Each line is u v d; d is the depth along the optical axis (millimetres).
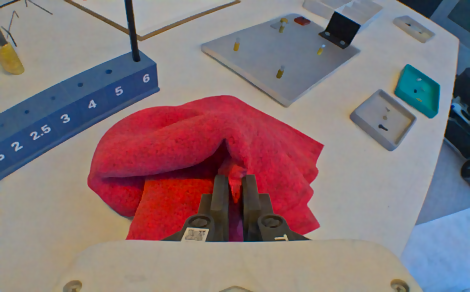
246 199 120
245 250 69
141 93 259
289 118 279
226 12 403
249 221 112
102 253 66
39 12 345
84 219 184
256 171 162
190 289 55
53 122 197
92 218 186
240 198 140
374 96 324
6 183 185
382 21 525
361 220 221
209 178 182
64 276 57
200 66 307
